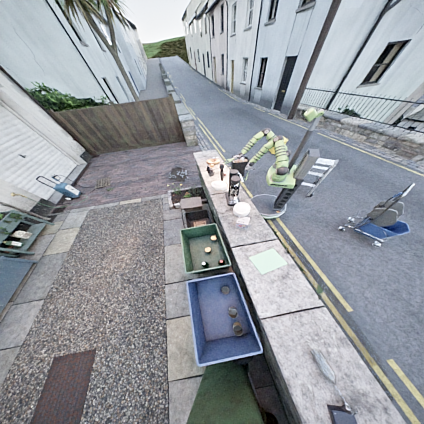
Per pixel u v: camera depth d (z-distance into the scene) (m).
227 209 1.452
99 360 1.379
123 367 1.332
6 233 2.040
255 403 0.785
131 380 1.271
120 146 4.890
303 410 0.601
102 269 2.027
